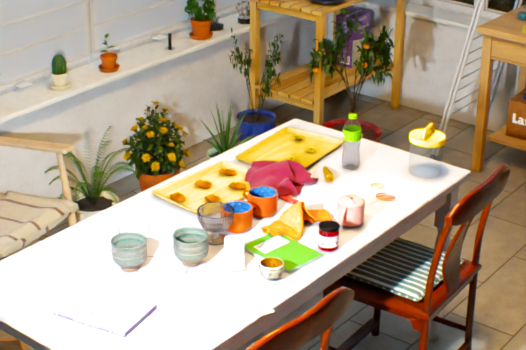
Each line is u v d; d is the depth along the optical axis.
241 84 5.974
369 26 6.180
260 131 5.546
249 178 3.643
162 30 5.501
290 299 2.990
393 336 4.080
